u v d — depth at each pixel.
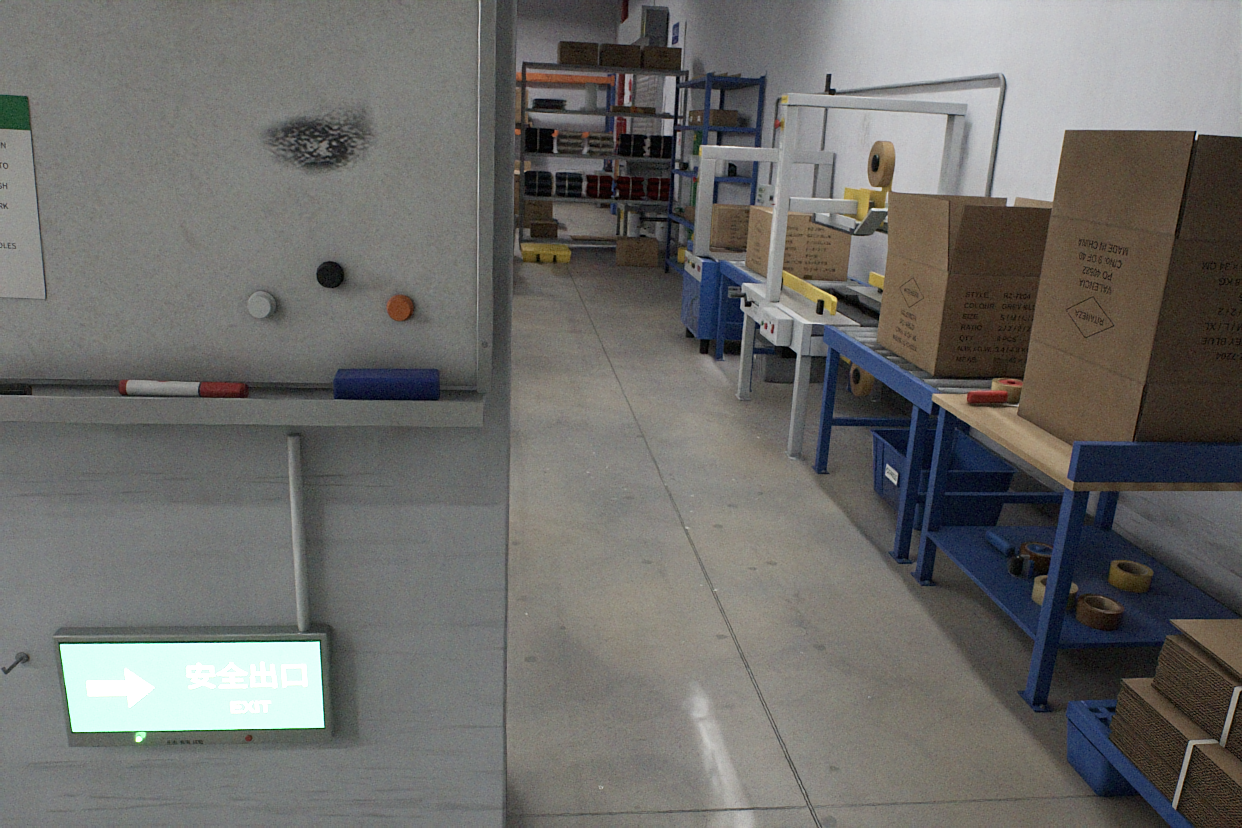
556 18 18.132
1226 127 2.715
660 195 10.836
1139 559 2.801
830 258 5.093
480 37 0.993
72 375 1.050
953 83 4.409
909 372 3.148
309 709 1.215
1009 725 2.262
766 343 5.722
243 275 1.040
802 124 6.669
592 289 8.242
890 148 4.041
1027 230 2.976
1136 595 2.568
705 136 7.678
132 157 0.992
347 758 1.271
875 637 2.643
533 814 1.896
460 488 1.178
